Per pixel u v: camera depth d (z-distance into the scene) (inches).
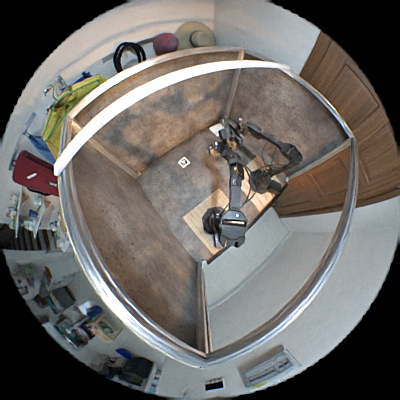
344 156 15.82
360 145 9.14
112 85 10.34
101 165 16.56
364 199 12.34
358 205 15.10
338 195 23.14
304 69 10.24
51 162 16.14
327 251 5.48
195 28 11.81
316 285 4.15
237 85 26.66
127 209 17.10
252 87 23.60
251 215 33.72
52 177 18.63
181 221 33.38
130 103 6.91
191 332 6.79
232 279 58.77
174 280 13.86
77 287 50.42
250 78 21.51
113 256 7.99
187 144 38.84
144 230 17.81
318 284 4.12
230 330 28.64
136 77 12.45
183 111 27.43
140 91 6.70
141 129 23.75
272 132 30.21
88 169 11.81
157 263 13.86
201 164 37.17
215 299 55.70
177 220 33.43
